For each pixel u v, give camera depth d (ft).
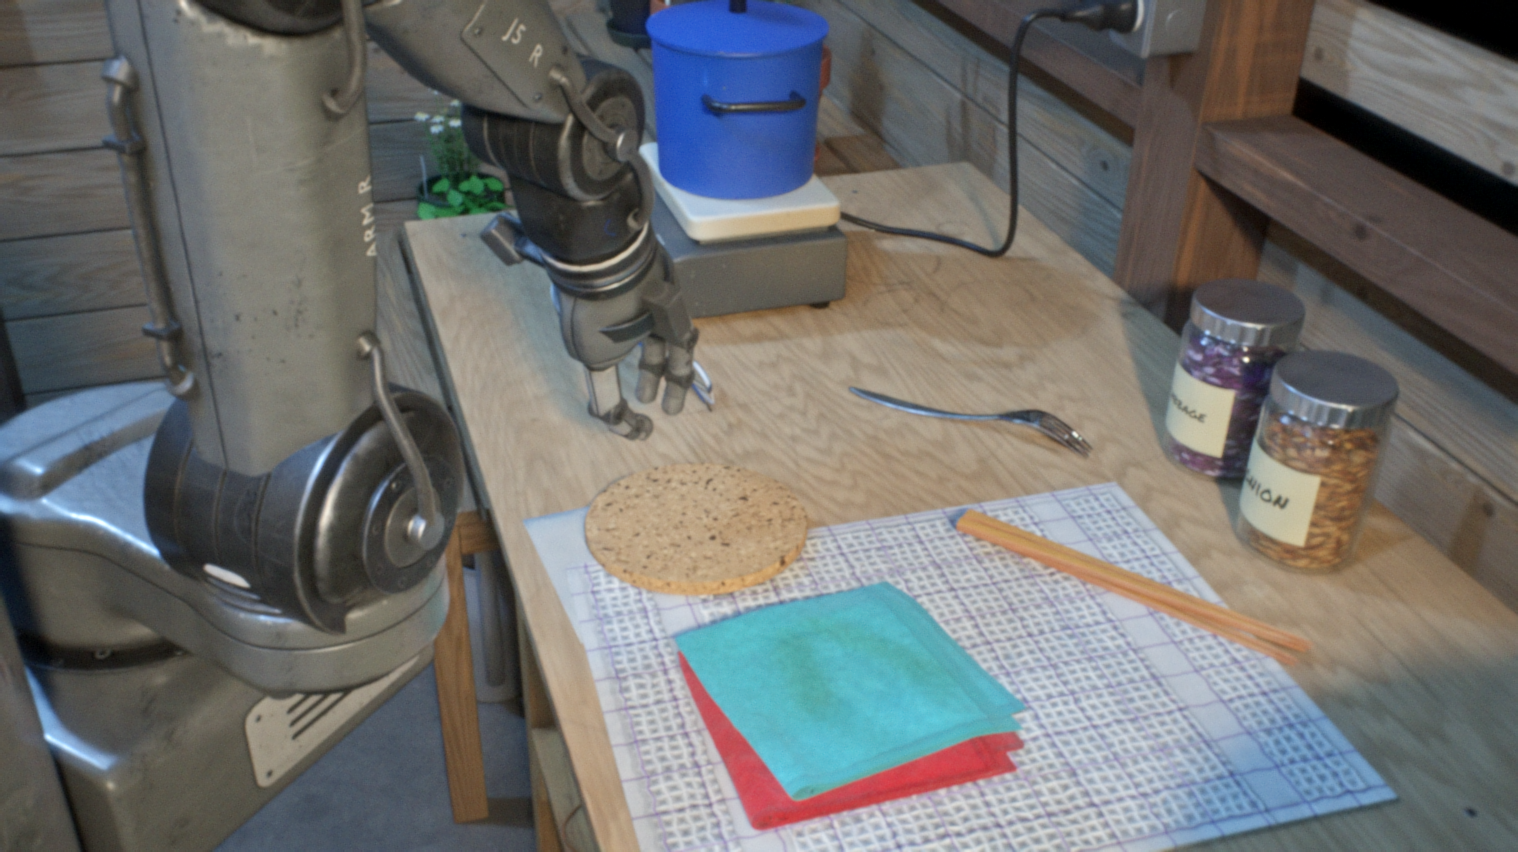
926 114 6.264
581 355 2.598
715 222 4.006
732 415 3.741
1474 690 2.896
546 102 2.093
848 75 7.043
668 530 3.233
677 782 2.634
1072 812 2.589
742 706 2.736
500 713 6.914
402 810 6.385
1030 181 5.477
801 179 4.163
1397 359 3.762
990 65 5.643
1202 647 2.979
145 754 2.058
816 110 4.131
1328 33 3.827
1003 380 3.919
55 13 7.383
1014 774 2.666
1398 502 3.837
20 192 7.755
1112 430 3.711
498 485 3.451
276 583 1.841
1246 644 2.974
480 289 4.328
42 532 2.096
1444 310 3.189
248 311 1.711
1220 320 3.328
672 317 2.546
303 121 1.628
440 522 1.927
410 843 6.226
